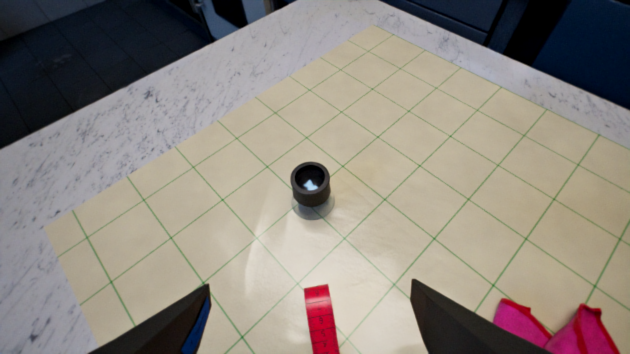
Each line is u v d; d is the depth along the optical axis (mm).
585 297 252
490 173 323
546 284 258
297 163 340
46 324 255
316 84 414
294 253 281
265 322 249
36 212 317
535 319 232
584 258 270
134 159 352
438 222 294
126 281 272
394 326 244
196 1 1445
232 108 394
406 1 638
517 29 535
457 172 325
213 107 397
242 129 372
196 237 294
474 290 258
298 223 298
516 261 270
